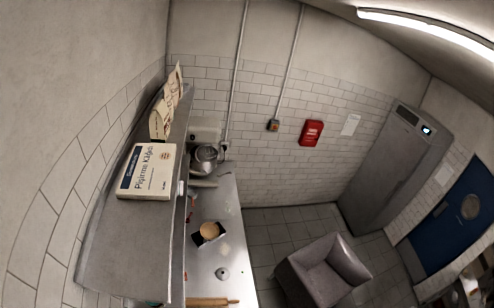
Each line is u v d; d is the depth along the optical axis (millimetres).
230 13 1230
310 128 1924
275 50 1466
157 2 837
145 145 774
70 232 323
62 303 190
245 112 1794
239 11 1229
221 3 1169
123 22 531
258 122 1883
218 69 1504
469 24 190
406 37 889
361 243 2389
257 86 1650
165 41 1252
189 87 1500
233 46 1402
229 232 1418
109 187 575
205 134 1450
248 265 1214
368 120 2080
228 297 997
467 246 990
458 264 1014
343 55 1544
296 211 2802
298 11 1267
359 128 2136
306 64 1574
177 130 961
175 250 826
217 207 1571
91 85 431
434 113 1794
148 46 897
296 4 1228
